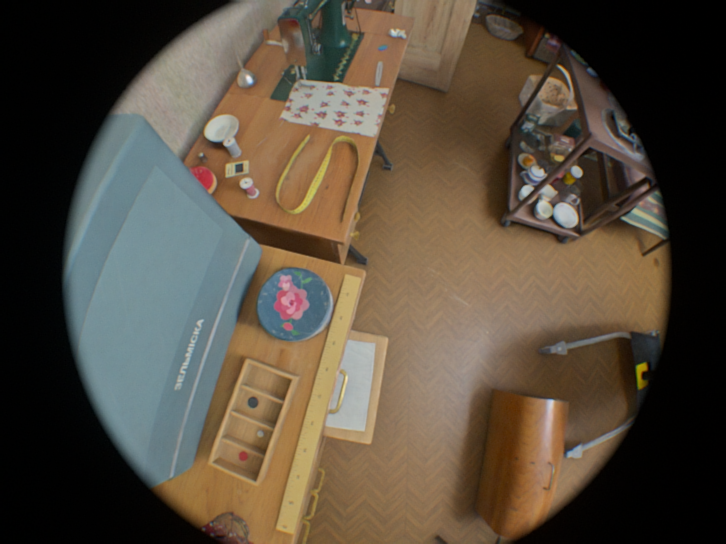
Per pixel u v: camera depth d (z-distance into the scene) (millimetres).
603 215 1500
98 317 213
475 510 1051
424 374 1219
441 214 1453
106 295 220
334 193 604
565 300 1338
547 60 1816
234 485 433
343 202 598
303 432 462
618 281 1380
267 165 621
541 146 1459
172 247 298
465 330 1281
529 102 1312
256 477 424
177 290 324
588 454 1116
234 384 484
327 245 651
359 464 1103
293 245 718
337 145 642
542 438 880
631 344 1278
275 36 770
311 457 451
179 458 387
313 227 579
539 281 1363
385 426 1151
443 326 1283
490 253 1398
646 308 1340
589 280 1375
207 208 346
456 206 1470
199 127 728
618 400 1192
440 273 1358
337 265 556
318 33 771
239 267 474
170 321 322
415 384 1205
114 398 242
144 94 504
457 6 1178
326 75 709
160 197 261
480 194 1498
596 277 1382
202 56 632
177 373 357
